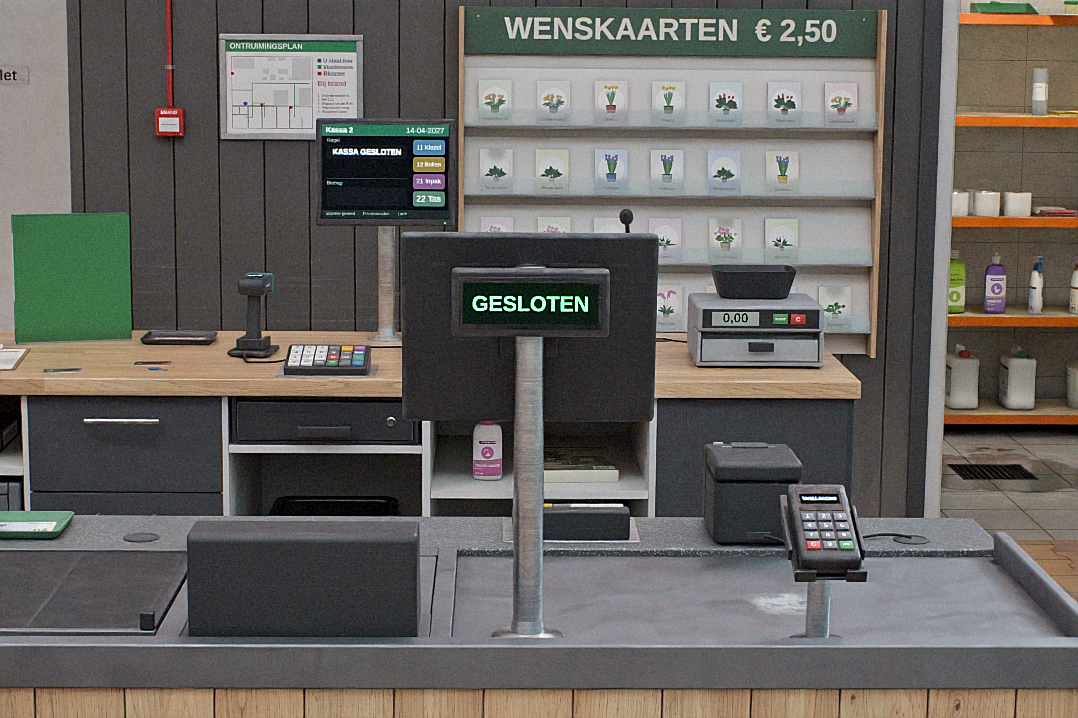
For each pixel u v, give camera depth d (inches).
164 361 190.35
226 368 186.96
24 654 106.43
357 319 263.75
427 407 111.24
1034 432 349.39
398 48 258.62
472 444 205.23
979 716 108.48
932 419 267.62
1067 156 353.51
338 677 107.02
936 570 126.32
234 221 261.40
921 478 268.35
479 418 111.51
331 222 201.17
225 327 263.50
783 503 111.96
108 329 202.49
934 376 266.73
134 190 260.48
